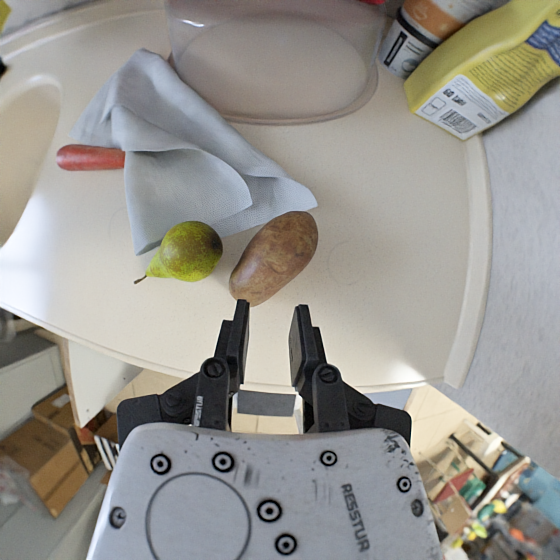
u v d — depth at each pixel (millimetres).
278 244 160
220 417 58
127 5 127
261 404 810
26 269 174
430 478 1475
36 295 181
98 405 312
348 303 226
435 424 1342
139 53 152
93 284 195
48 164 166
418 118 220
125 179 156
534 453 82
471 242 239
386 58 190
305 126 207
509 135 151
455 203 234
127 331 204
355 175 217
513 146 150
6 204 229
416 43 137
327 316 225
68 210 181
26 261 174
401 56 169
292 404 824
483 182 206
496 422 144
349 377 234
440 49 124
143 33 160
